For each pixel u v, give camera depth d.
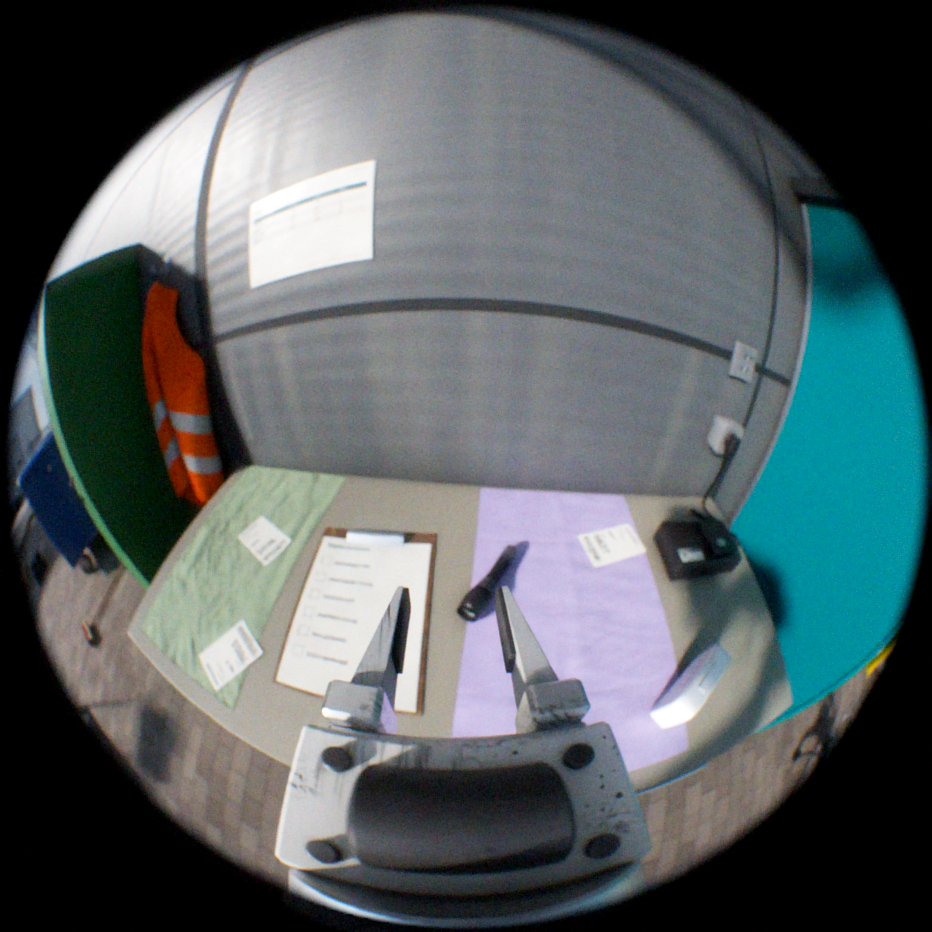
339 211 0.348
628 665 0.324
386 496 0.633
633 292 0.401
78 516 0.680
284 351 0.518
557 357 0.494
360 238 0.384
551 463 0.624
